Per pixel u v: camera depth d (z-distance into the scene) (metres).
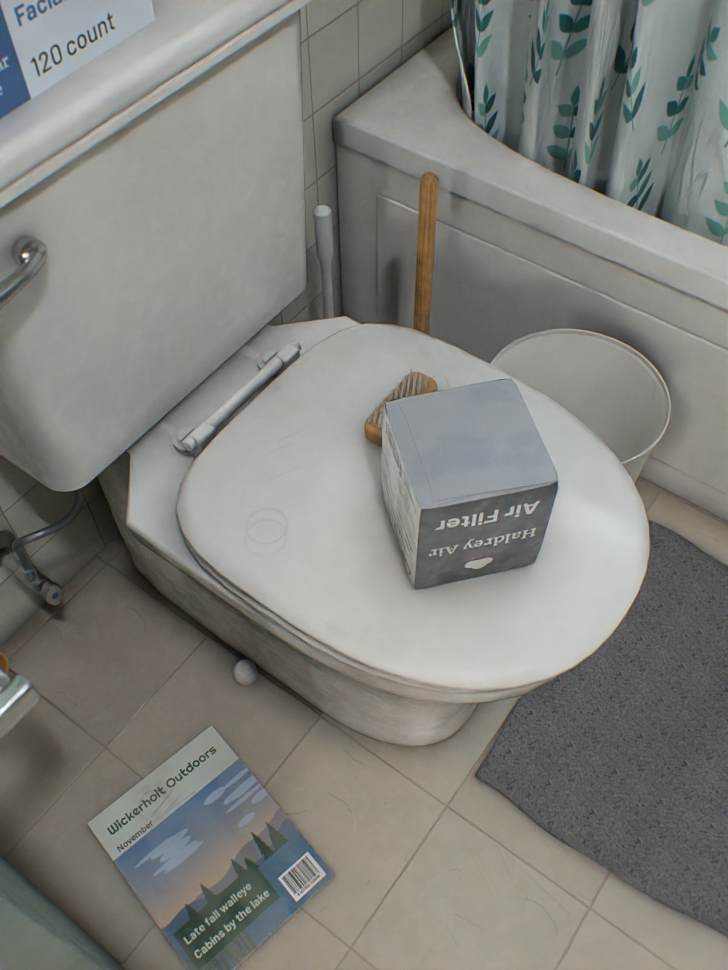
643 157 1.227
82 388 0.869
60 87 0.705
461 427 0.776
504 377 0.989
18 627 1.310
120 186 0.777
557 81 1.264
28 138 0.671
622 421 1.321
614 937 1.069
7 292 0.692
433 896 1.097
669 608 1.308
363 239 1.472
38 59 0.686
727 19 1.050
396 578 0.842
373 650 0.808
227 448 0.932
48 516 1.244
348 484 0.902
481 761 1.191
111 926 1.083
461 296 1.416
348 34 1.270
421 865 1.118
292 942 1.070
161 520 0.940
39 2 0.664
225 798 1.163
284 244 1.031
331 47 1.253
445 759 1.194
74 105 0.693
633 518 0.883
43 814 1.160
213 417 0.971
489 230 1.296
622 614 0.832
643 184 1.281
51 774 1.190
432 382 0.952
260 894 1.097
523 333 1.388
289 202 0.997
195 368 1.009
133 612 1.325
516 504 0.753
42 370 0.812
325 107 1.308
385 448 0.825
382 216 1.404
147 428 0.991
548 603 0.827
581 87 1.181
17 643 1.299
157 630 1.308
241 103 0.851
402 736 1.172
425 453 0.760
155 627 1.311
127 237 0.816
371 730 1.182
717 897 1.083
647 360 1.232
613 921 1.079
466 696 0.835
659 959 1.055
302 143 0.966
